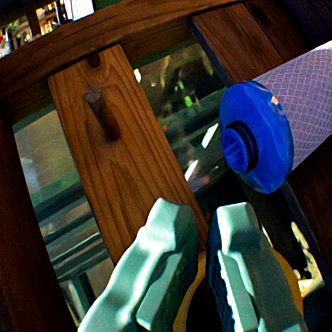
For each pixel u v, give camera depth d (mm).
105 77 267
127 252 90
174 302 83
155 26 299
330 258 239
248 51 311
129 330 68
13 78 247
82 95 257
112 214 224
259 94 164
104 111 200
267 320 64
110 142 245
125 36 286
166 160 248
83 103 254
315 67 187
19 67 252
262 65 308
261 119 170
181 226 87
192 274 98
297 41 339
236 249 82
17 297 127
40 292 172
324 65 190
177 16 307
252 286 73
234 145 199
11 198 191
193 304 209
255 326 63
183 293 93
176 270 81
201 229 231
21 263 158
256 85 170
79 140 241
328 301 292
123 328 68
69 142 239
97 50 277
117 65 274
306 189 261
